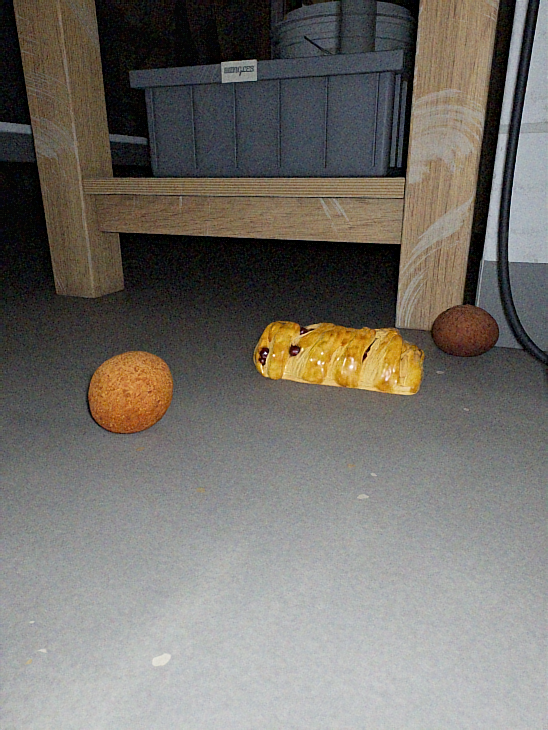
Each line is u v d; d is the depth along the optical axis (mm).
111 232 769
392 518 272
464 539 256
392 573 234
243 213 656
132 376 343
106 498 289
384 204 591
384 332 447
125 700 179
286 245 1329
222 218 668
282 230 644
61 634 204
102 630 206
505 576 233
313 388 437
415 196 555
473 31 494
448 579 231
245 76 703
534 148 477
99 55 708
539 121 470
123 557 245
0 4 973
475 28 493
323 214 620
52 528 265
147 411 349
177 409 399
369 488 298
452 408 399
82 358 510
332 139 701
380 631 205
